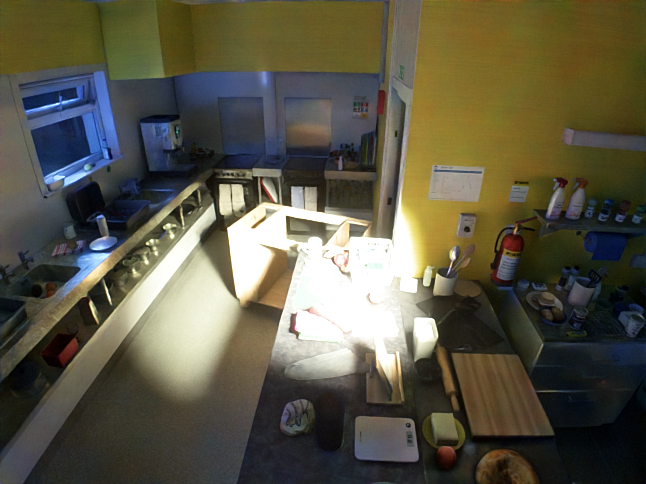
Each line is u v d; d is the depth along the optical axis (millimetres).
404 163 1968
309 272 2131
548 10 1558
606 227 1844
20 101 2186
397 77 2446
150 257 3340
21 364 2092
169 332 3026
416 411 1325
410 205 2082
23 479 1691
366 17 3438
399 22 2415
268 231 3160
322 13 3446
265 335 3043
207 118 4591
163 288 3444
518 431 1305
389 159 2983
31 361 2124
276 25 3523
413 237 2178
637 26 1541
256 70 3743
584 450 2081
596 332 1832
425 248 2208
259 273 3141
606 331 1783
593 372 1894
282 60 3681
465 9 1593
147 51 3024
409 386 1430
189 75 4345
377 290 2011
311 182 4293
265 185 4427
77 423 2179
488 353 1718
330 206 4495
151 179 3861
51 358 2057
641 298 2283
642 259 2104
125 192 3292
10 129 2135
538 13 1570
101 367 2493
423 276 2305
